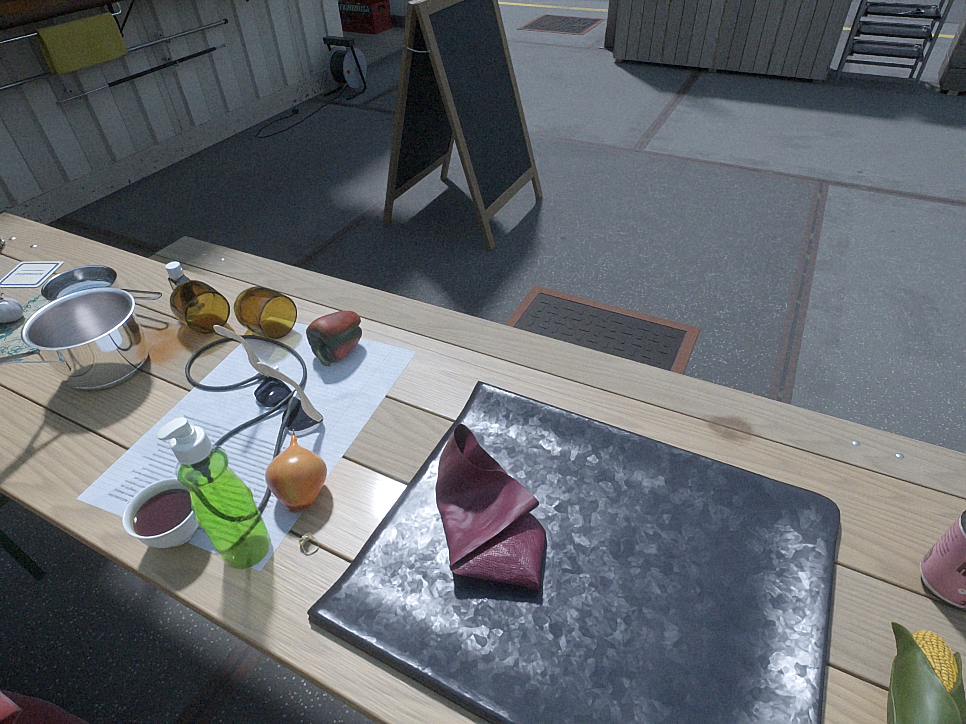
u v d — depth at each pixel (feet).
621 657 1.998
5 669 4.477
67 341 3.195
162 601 4.845
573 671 1.974
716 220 9.278
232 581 2.253
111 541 2.399
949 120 12.074
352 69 14.062
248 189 10.604
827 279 7.991
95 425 2.887
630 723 1.851
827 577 2.144
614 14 16.218
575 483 2.539
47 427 2.886
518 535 2.254
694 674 1.951
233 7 11.816
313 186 10.619
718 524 2.371
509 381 3.034
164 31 10.687
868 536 2.318
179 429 1.828
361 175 10.909
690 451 2.659
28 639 4.643
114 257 4.074
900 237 8.742
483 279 8.231
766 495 2.427
